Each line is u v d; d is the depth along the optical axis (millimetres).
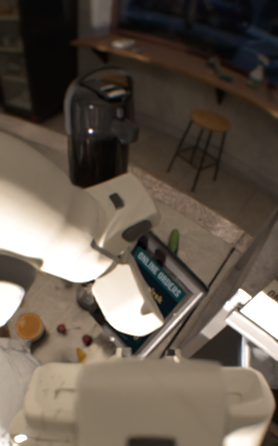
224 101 1668
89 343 659
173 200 833
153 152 2185
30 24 1214
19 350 451
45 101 2001
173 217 809
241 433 182
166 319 467
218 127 1550
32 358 439
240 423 178
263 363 628
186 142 2199
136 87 1930
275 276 324
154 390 107
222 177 2178
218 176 2175
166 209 817
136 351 533
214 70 1445
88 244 236
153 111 2084
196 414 109
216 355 636
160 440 109
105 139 474
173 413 109
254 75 1317
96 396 109
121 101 412
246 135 1823
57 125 2219
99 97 406
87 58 1827
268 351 344
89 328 670
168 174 2103
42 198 172
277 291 261
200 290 413
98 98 397
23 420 195
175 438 112
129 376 109
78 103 401
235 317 332
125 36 1619
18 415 200
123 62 1742
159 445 110
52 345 647
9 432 183
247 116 1675
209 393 108
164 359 118
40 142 877
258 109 1573
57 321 667
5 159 140
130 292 301
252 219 2050
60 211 191
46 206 178
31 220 175
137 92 1974
